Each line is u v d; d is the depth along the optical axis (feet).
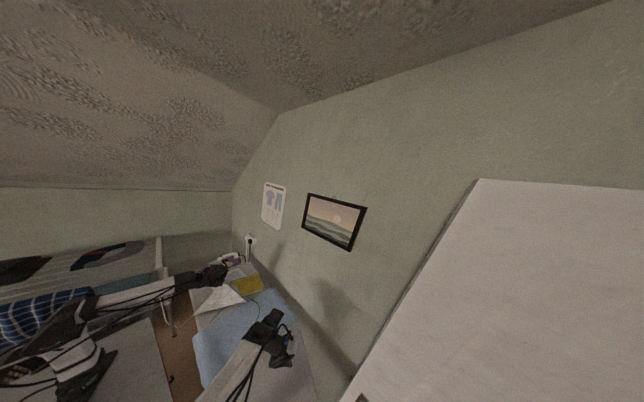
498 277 0.749
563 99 0.791
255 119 2.546
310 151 2.161
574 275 0.620
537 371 0.709
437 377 1.015
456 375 0.938
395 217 1.451
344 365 2.185
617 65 0.691
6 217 2.445
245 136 2.855
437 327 0.956
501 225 0.720
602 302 0.579
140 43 1.376
